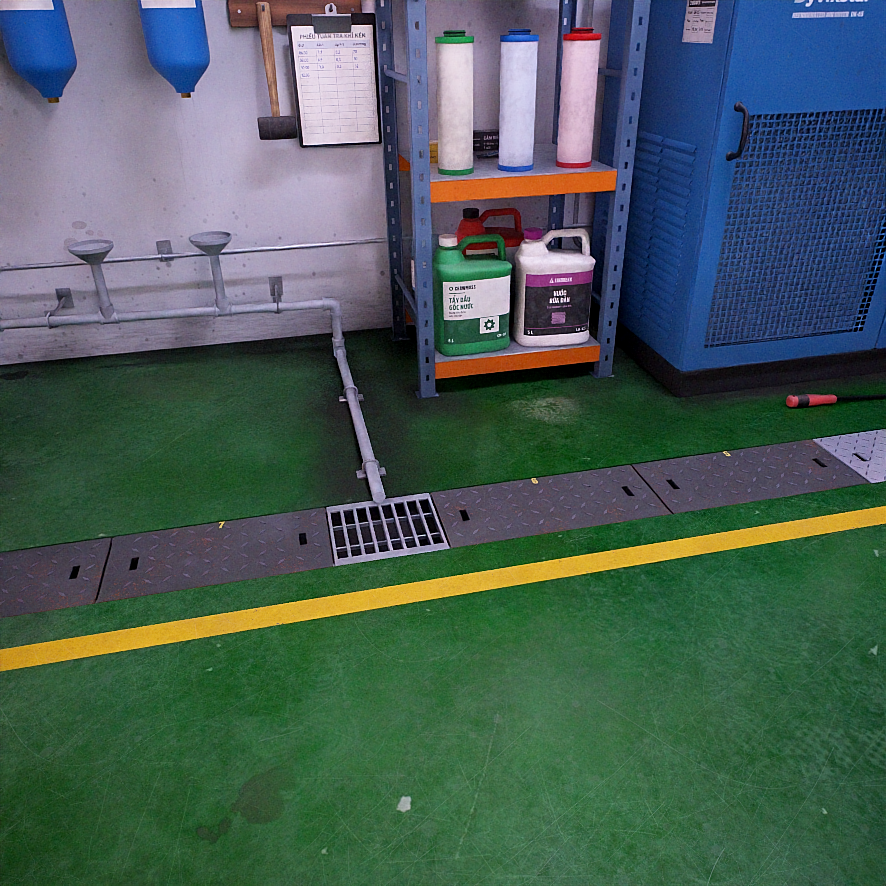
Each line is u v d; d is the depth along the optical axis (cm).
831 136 171.4
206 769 99.6
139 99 194.9
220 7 189.1
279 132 197.1
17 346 218.4
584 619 123.1
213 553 140.2
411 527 146.3
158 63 170.7
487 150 206.0
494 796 95.4
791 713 105.9
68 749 102.7
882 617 122.4
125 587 132.2
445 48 161.3
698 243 173.1
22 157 195.4
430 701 108.9
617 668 113.8
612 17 199.8
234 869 87.8
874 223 185.3
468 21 203.3
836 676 111.7
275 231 218.8
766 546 139.1
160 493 158.3
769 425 179.9
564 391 198.0
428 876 86.7
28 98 189.4
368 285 233.1
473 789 96.3
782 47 153.9
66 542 143.9
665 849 89.0
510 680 112.1
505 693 109.9
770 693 109.1
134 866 88.3
